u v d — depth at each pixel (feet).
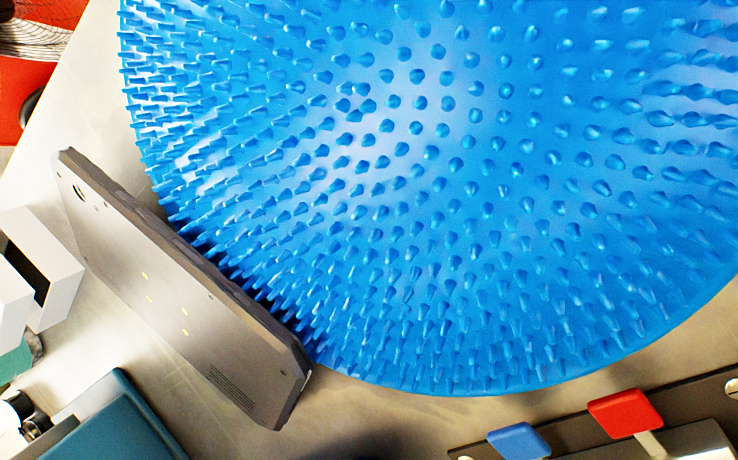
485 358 0.645
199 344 0.902
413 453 0.932
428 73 0.482
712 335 0.629
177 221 0.825
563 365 0.604
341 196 0.580
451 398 0.845
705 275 0.514
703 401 0.652
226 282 0.725
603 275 0.529
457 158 0.505
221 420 1.159
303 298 0.694
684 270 0.513
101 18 0.859
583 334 0.581
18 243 1.096
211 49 0.598
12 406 1.529
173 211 0.817
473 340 0.629
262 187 0.633
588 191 0.486
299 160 0.560
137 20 0.675
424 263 0.582
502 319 0.561
